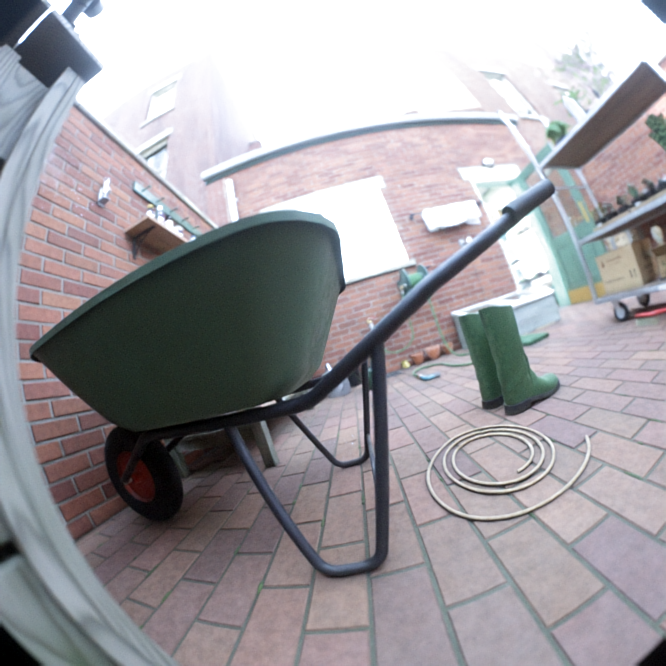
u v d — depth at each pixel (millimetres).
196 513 604
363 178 2910
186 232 1786
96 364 340
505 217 312
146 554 370
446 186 2856
